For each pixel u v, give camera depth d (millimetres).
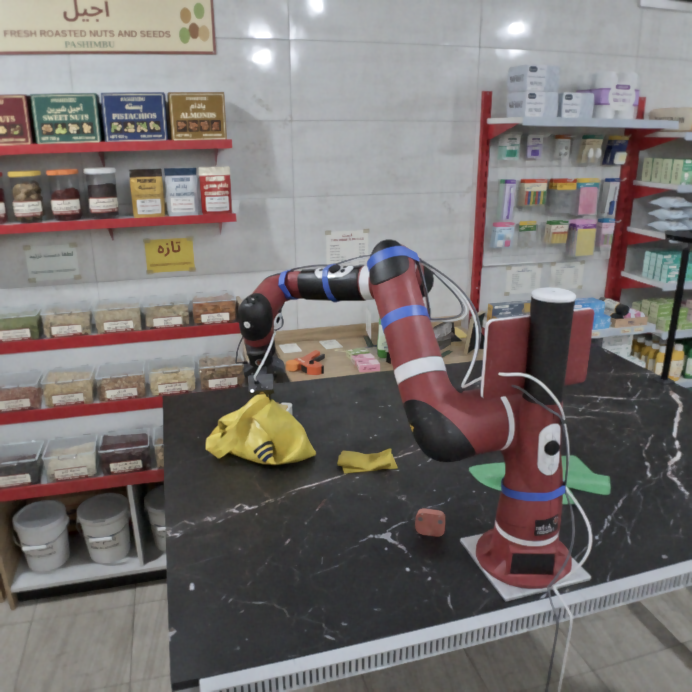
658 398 2169
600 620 2354
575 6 2847
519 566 1262
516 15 2787
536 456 1208
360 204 2880
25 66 2335
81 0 2309
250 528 1468
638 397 2179
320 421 2020
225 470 1725
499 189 3007
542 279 3278
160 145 2388
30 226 2352
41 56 2339
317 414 2070
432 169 2919
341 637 1142
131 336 2576
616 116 2780
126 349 2591
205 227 2722
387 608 1213
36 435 2407
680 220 3151
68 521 2514
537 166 3060
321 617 1191
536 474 1217
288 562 1349
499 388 1187
